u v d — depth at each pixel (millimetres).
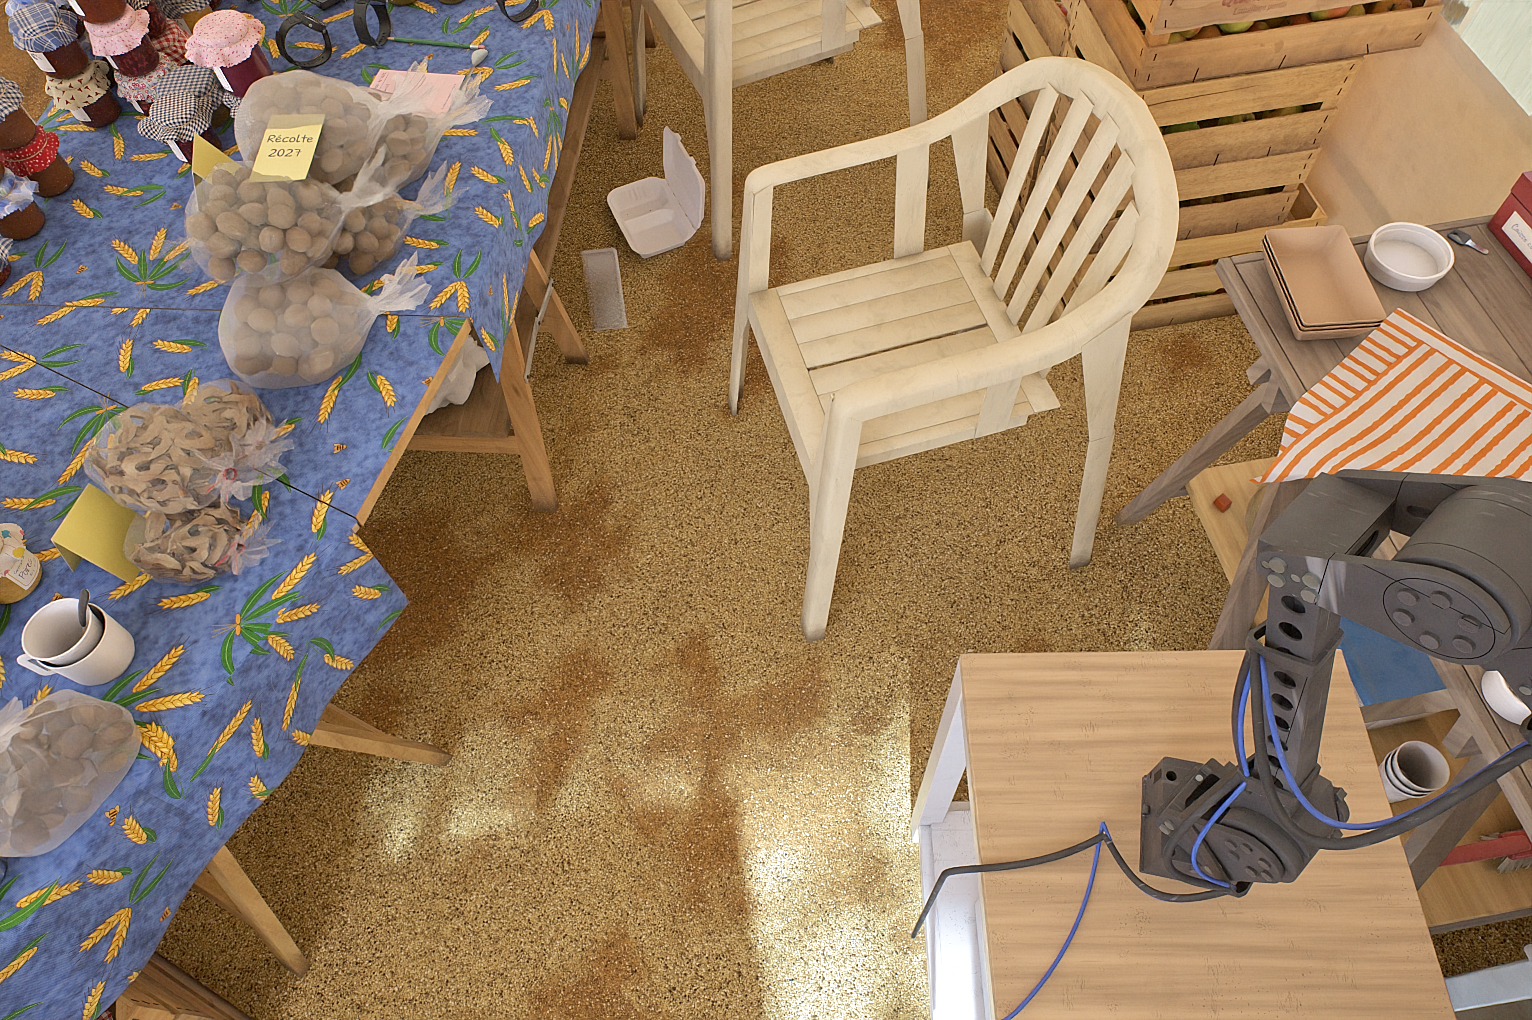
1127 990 926
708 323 2336
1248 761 798
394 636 1961
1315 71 1723
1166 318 2241
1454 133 1754
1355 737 1036
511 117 1570
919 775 1771
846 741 1809
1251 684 673
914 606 1940
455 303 1373
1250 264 1341
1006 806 1017
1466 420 1193
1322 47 1688
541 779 1801
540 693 1885
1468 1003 976
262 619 1137
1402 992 915
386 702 1891
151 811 1080
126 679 1107
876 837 1720
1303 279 1302
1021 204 2374
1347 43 1690
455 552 2052
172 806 1106
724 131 2162
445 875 1723
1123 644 1879
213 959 1671
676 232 2492
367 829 1770
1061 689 1078
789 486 2094
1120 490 2051
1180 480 1754
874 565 1990
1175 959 938
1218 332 2249
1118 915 960
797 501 2075
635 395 2238
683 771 1795
